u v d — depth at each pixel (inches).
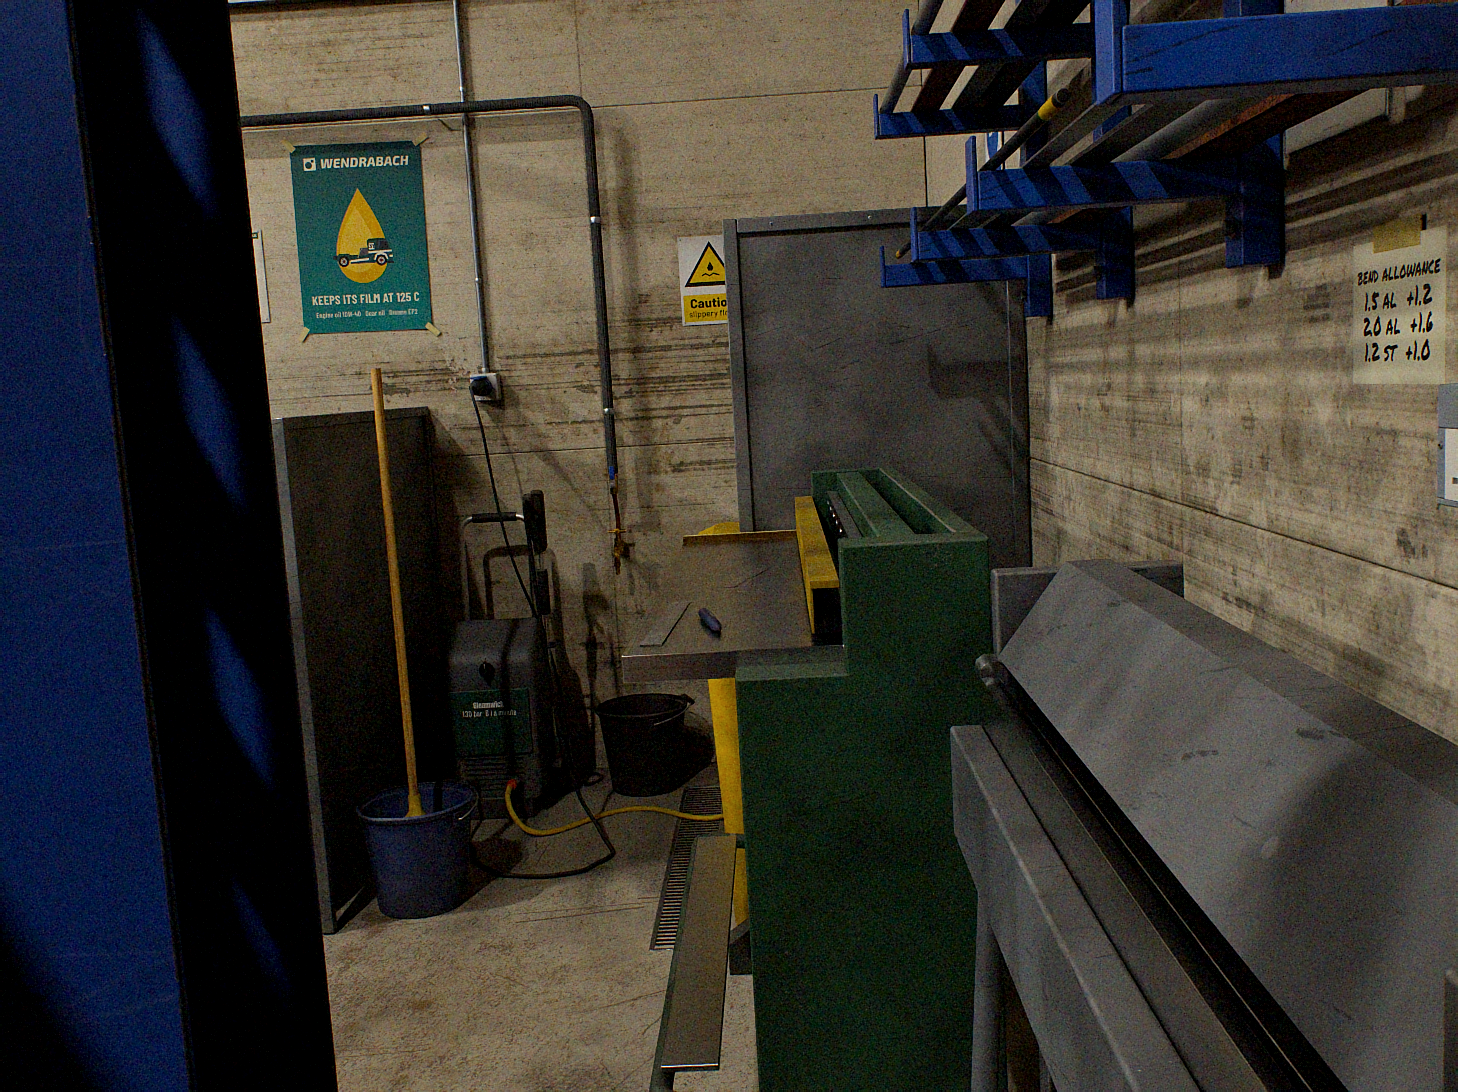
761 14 161.85
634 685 172.78
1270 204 51.56
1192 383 64.17
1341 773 26.57
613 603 171.50
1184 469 66.16
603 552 170.70
